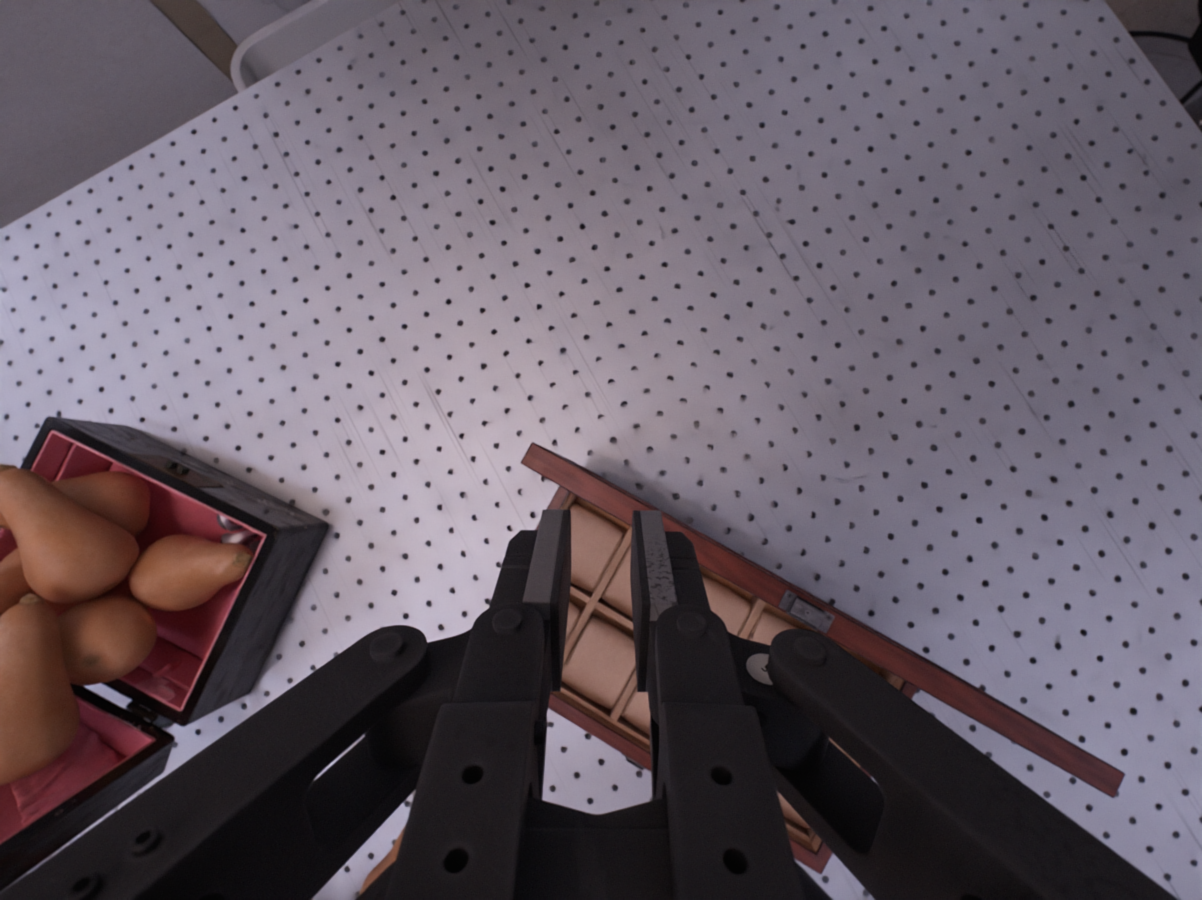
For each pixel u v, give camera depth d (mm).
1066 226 505
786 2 541
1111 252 501
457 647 94
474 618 507
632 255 530
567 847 61
